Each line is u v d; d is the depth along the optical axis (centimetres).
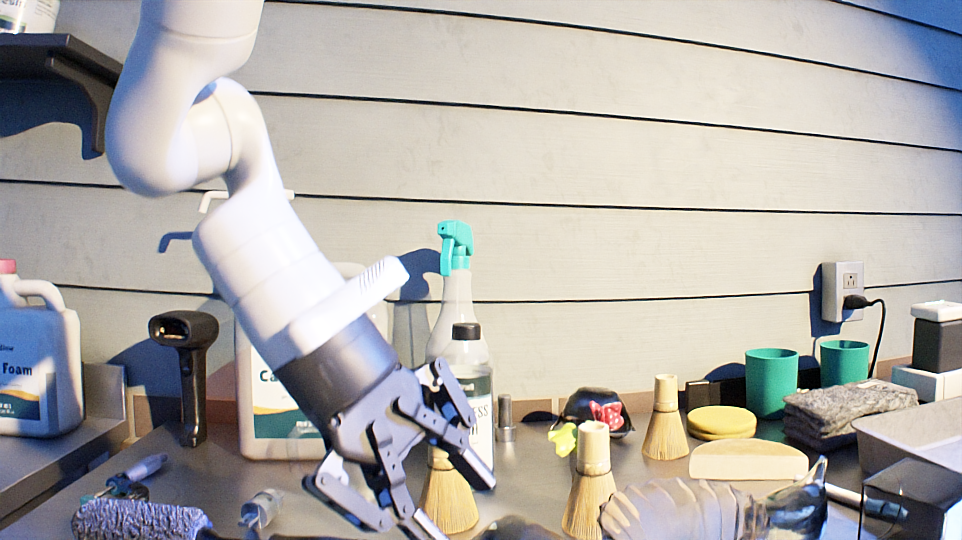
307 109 73.2
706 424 71.0
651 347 86.3
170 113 25.6
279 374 29.3
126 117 25.3
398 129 77.3
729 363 90.3
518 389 78.2
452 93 79.9
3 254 54.4
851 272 94.8
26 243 56.0
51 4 52.9
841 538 43.1
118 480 39.2
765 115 97.9
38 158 57.7
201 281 64.9
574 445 54.9
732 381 85.1
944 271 109.7
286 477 50.7
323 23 75.0
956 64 118.9
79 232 59.4
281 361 28.9
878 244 104.4
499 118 82.7
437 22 81.0
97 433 51.1
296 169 71.3
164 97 25.1
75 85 61.1
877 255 103.8
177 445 53.2
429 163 78.0
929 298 108.2
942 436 63.3
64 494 36.1
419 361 74.3
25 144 57.1
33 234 56.6
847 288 94.0
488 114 82.3
